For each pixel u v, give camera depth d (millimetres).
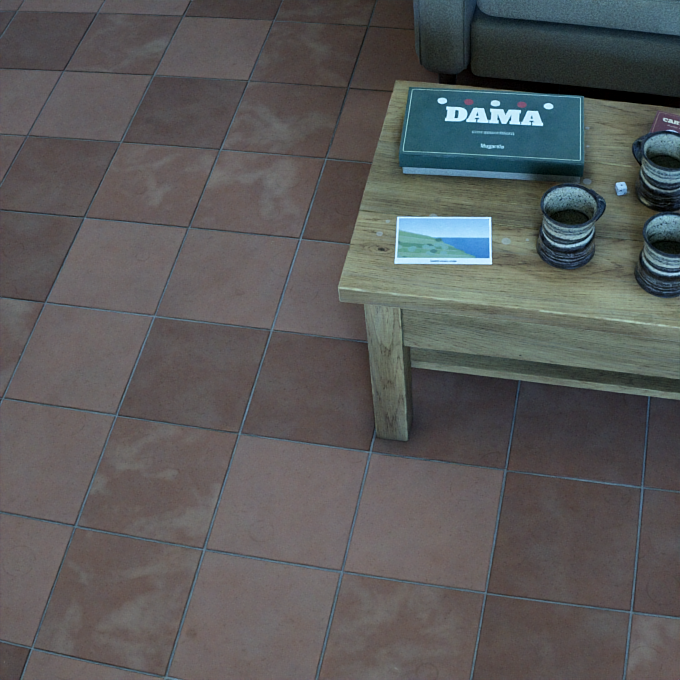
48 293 2445
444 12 2402
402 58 2829
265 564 2019
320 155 2636
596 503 2042
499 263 1791
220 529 2068
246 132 2703
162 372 2292
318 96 2762
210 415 2221
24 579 2030
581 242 1744
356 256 1821
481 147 1880
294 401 2227
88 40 2983
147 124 2751
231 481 2128
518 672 1861
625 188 1850
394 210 1876
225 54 2892
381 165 1942
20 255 2520
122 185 2628
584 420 2150
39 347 2356
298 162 2627
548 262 1780
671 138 1814
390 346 1927
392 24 2918
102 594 2003
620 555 1975
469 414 2179
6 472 2174
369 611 1950
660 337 1717
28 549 2068
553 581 1956
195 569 2022
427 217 1860
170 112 2771
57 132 2762
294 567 2012
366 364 2267
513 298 1747
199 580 2009
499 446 2130
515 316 1751
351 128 2683
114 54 2934
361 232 1852
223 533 2063
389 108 2029
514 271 1779
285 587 1989
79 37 2995
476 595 1953
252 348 2312
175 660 1918
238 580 2004
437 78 2772
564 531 2013
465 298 1754
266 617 1957
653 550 1974
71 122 2781
